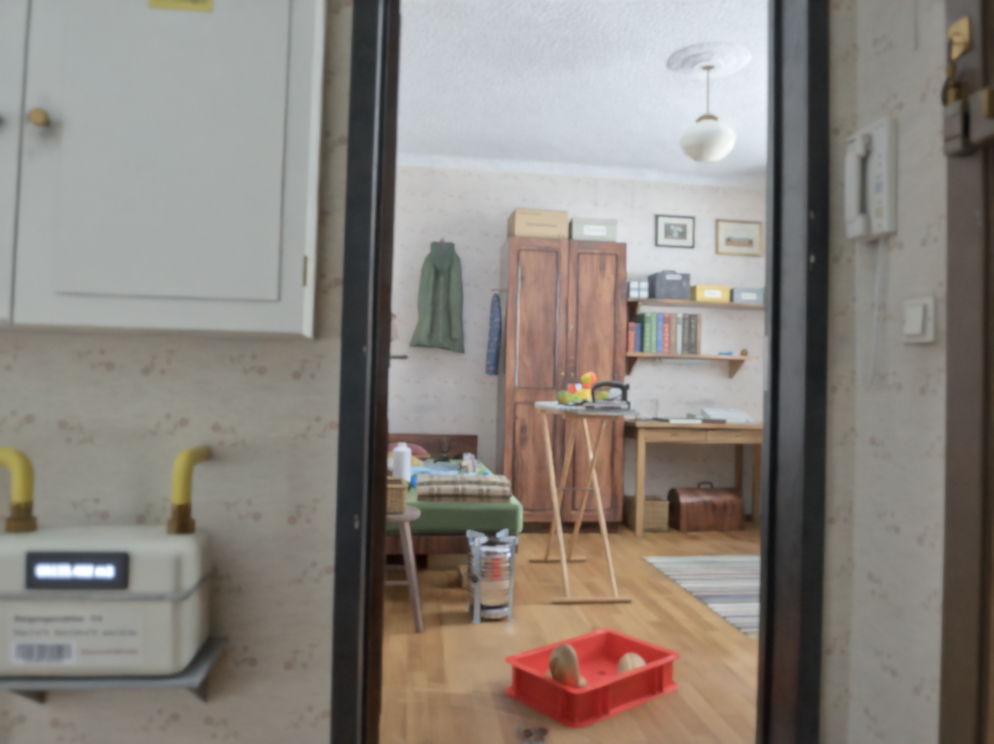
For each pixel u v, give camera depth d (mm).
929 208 1259
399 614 3000
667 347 5063
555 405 3384
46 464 1259
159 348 1288
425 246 5099
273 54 1158
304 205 1162
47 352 1263
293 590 1309
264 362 1311
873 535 1388
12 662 1060
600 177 5269
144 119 1130
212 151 1143
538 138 4681
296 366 1318
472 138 4713
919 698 1243
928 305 1245
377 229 1448
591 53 3461
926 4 1273
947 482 1181
